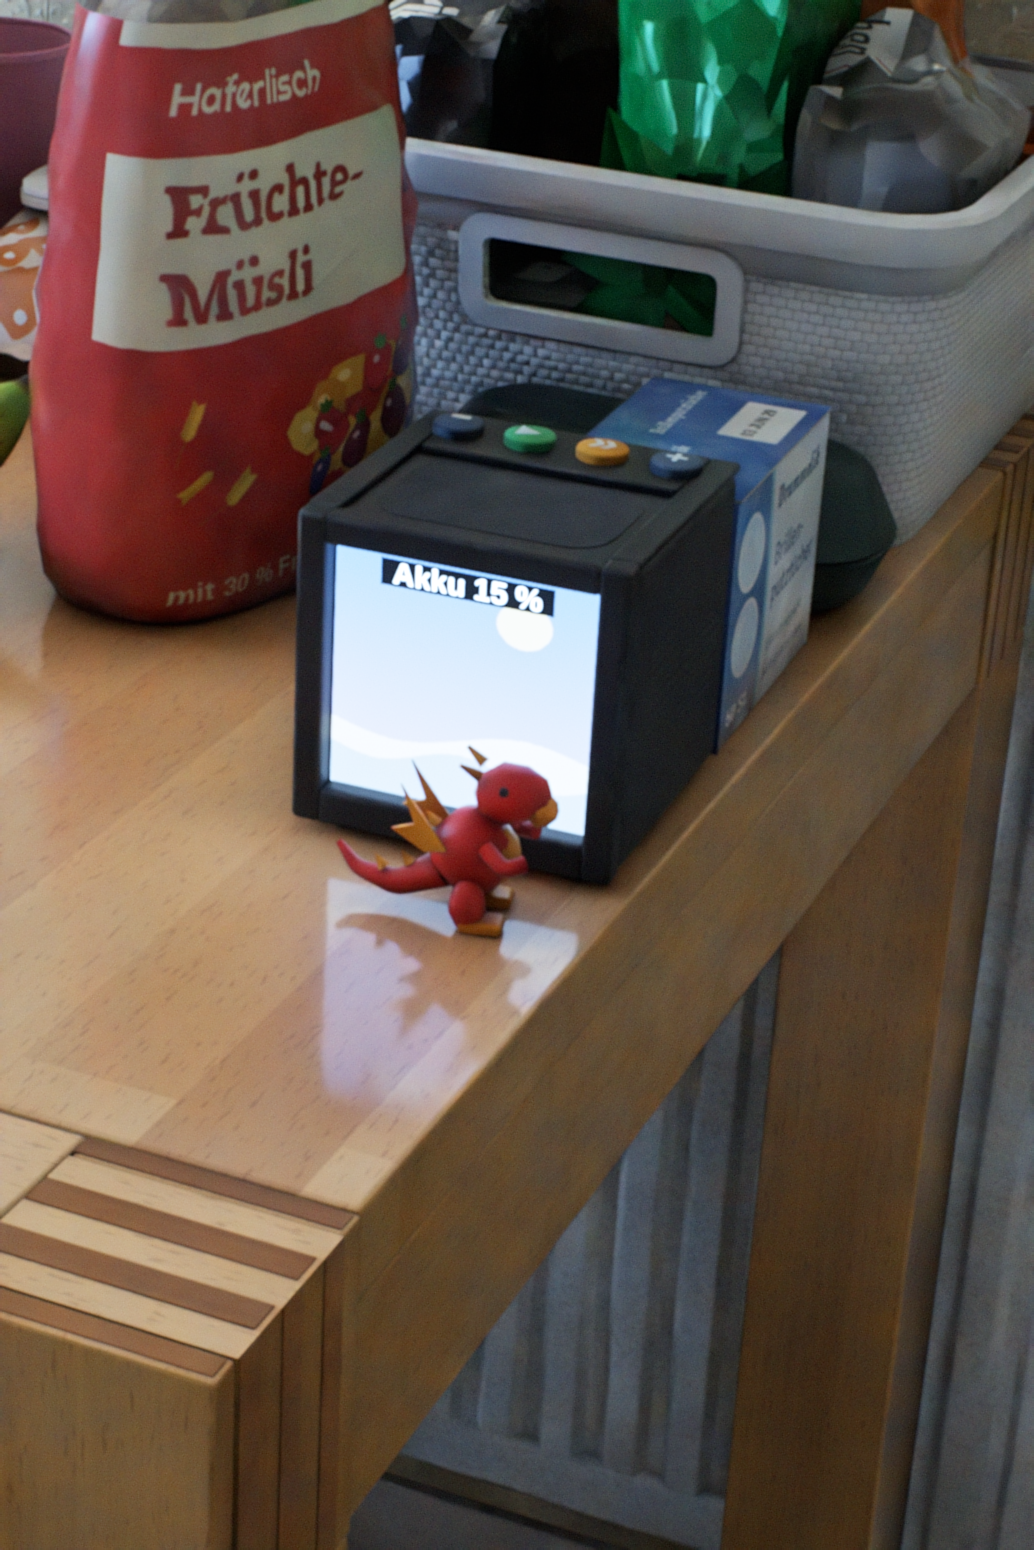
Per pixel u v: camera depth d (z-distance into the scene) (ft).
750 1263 4.411
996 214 3.327
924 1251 4.412
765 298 3.381
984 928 4.303
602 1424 5.001
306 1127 2.354
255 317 3.113
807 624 3.248
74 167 3.027
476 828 2.619
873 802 3.526
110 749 2.939
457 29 3.563
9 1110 2.357
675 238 3.390
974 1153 4.528
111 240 3.026
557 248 3.786
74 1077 2.402
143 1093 2.386
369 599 2.711
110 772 2.894
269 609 3.270
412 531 2.646
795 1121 4.285
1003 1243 4.546
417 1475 5.443
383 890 2.709
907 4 3.580
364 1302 2.314
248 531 3.198
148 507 3.115
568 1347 4.951
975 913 4.216
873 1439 4.443
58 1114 2.352
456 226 3.494
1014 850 4.312
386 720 2.754
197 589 3.185
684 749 2.860
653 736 2.750
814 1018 4.207
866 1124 4.240
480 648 2.689
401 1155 2.326
